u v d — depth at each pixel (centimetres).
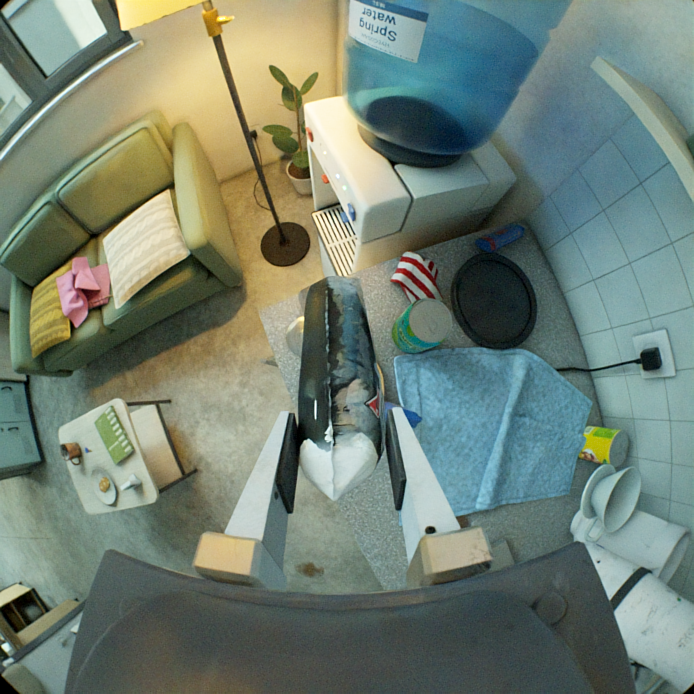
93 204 80.1
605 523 29.3
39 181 63.9
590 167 31.0
